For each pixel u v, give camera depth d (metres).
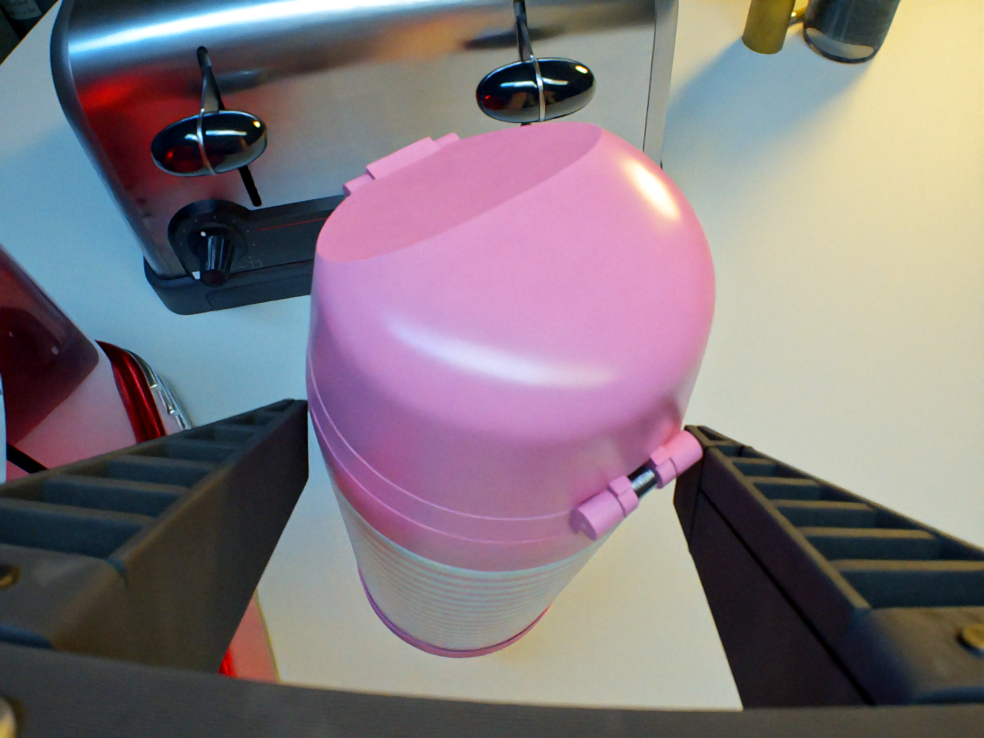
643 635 0.334
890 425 0.377
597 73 0.345
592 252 0.098
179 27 0.308
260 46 0.314
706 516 0.115
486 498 0.105
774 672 0.082
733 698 0.317
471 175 0.112
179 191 0.365
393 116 0.350
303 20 0.311
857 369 0.394
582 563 0.156
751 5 0.505
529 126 0.123
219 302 0.429
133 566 0.067
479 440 0.094
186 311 0.431
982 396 0.381
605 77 0.348
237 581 0.098
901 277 0.422
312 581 0.355
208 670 0.088
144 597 0.070
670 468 0.112
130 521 0.075
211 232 0.380
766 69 0.517
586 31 0.327
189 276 0.410
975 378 0.387
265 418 0.121
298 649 0.339
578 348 0.093
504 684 0.327
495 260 0.096
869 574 0.074
